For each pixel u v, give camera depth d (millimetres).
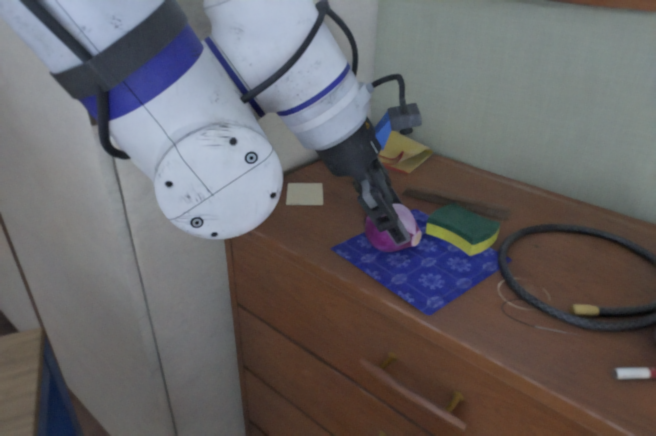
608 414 464
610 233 721
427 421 649
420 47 932
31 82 677
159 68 326
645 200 780
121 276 744
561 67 785
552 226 737
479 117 909
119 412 1106
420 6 900
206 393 973
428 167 928
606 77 749
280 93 514
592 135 794
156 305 790
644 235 739
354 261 661
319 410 826
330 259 666
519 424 545
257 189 383
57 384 674
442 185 865
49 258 982
